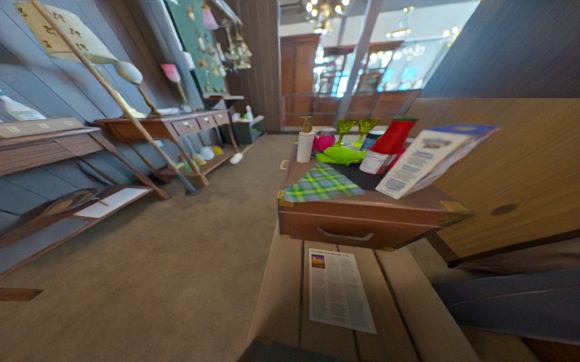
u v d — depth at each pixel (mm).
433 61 6840
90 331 528
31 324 551
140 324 540
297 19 3861
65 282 678
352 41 3978
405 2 3394
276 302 402
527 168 477
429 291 412
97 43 729
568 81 420
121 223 1003
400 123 334
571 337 301
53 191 899
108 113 1106
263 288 432
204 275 684
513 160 510
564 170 410
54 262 768
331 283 437
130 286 654
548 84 455
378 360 308
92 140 752
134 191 1059
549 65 458
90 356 475
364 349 322
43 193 864
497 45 594
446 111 776
